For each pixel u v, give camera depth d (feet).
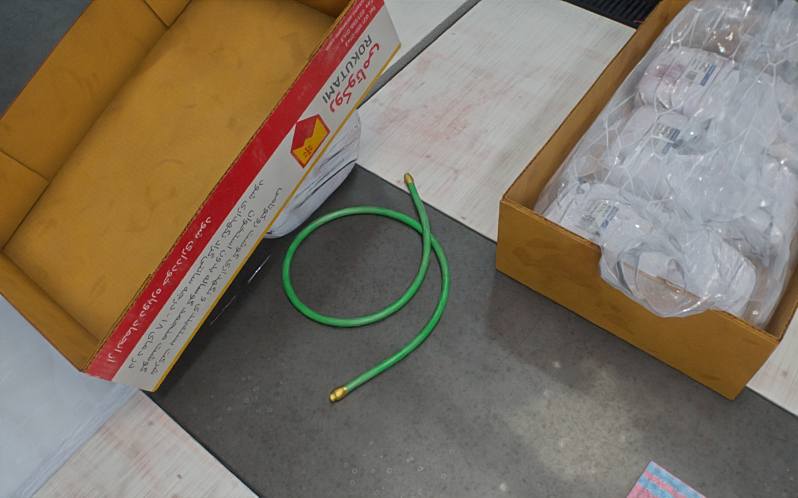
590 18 4.337
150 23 3.460
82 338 2.874
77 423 2.830
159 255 3.104
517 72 4.080
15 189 3.251
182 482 2.795
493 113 3.893
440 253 3.317
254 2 3.479
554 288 3.064
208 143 3.245
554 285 3.046
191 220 2.550
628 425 2.787
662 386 2.871
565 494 2.648
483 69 4.118
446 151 3.750
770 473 2.610
